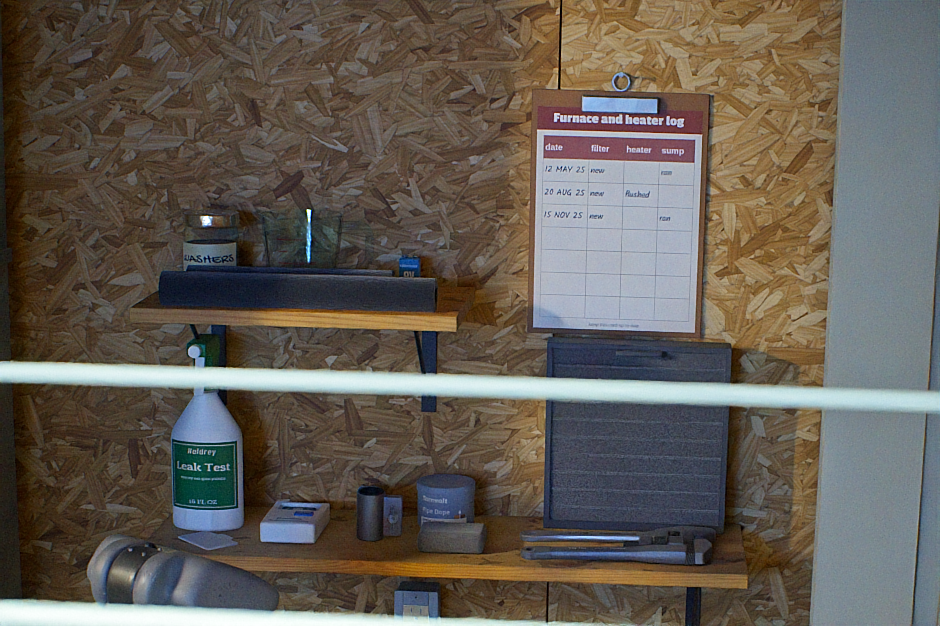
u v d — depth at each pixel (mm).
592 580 2437
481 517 2653
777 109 2523
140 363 2636
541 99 2526
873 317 2069
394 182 2564
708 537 2544
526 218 2569
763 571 2676
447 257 2586
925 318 2067
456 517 2576
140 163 2569
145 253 2598
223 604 1777
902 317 2068
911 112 2015
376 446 2652
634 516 2604
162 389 2643
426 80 2530
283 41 2523
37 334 2631
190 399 2645
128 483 2678
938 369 2087
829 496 2119
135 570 1773
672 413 2568
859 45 2000
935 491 2120
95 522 2693
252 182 2570
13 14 2526
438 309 2409
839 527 2127
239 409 2646
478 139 2546
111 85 2545
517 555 2482
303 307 2387
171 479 2674
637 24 2502
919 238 2047
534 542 2542
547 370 2556
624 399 507
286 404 2642
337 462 2660
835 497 2119
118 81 2543
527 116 2537
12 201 2587
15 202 2587
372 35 2518
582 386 505
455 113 2539
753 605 2688
